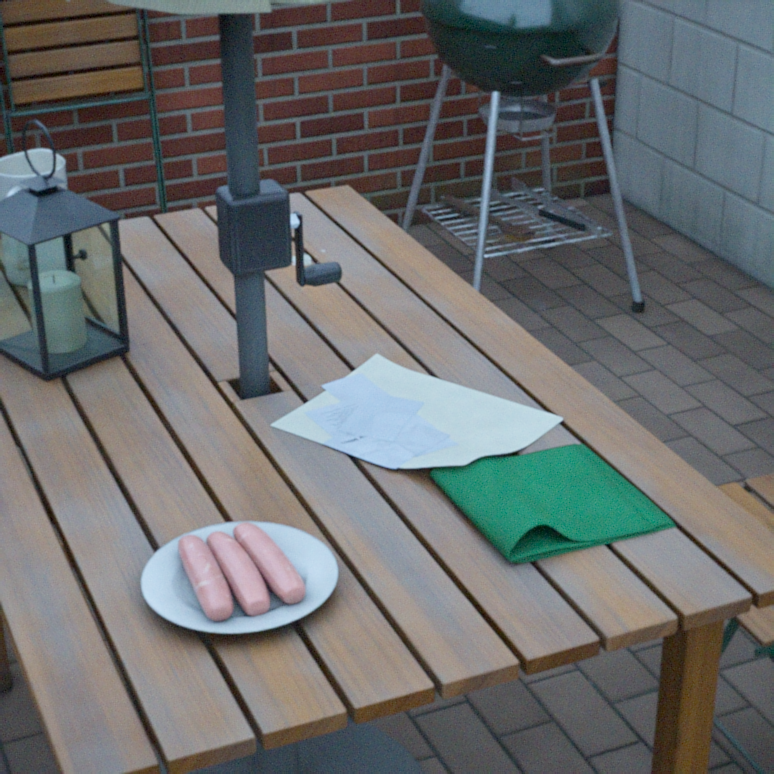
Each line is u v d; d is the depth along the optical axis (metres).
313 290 2.218
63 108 3.861
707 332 3.817
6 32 3.744
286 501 1.703
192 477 1.752
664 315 3.908
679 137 4.307
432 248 4.323
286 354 2.032
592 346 3.753
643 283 4.088
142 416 1.884
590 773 2.395
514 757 2.434
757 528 1.642
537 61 3.549
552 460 1.768
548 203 4.022
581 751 2.445
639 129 4.493
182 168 4.130
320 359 2.018
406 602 1.530
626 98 4.526
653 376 3.604
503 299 4.013
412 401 1.907
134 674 1.432
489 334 2.080
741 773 2.390
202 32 3.995
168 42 3.971
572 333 3.819
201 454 1.799
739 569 1.574
